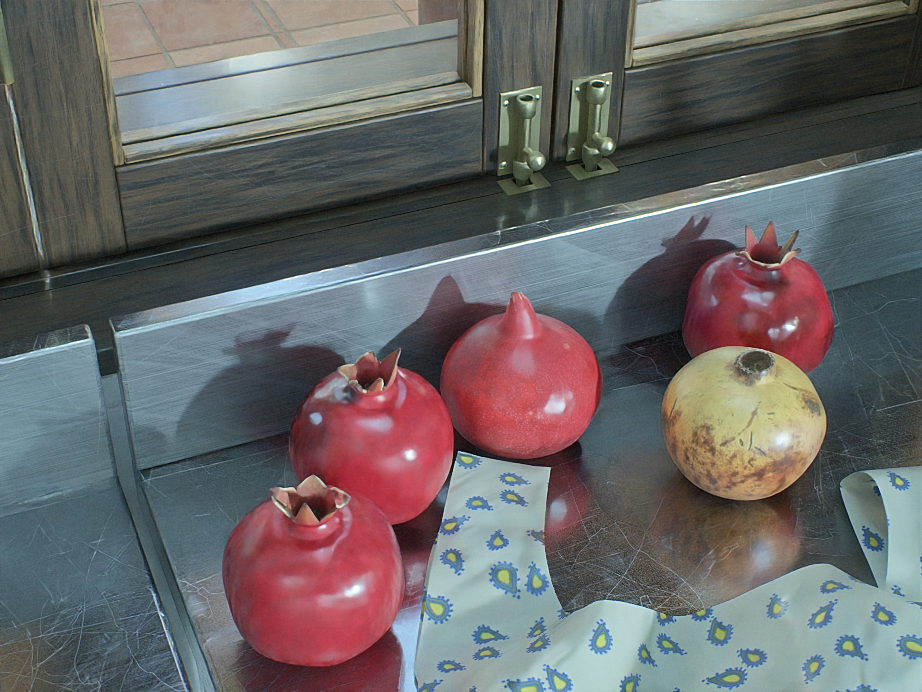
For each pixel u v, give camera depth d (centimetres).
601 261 89.6
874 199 96.2
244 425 85.8
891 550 78.4
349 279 82.9
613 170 100.3
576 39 95.1
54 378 78.6
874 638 69.0
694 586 78.2
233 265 90.8
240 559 70.0
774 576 78.8
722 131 105.0
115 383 85.3
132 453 84.3
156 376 81.2
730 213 91.6
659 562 79.5
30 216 87.1
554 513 82.4
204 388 83.1
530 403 81.1
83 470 83.0
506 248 86.0
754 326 85.9
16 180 85.2
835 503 83.4
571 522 81.9
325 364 85.6
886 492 79.4
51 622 75.6
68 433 81.1
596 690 70.5
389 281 83.9
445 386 83.9
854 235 97.4
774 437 78.3
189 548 79.9
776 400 79.0
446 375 84.0
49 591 77.2
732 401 79.0
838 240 97.1
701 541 80.8
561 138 99.4
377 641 74.9
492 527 78.3
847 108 108.0
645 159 101.7
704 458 79.5
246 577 69.4
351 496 72.4
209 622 75.7
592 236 88.1
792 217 94.1
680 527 81.7
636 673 72.1
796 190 92.8
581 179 99.4
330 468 76.6
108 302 87.6
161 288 88.8
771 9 121.2
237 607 70.2
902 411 89.9
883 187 95.8
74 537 80.4
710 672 72.4
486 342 83.0
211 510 82.2
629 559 79.7
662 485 84.4
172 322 79.7
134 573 78.4
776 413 78.6
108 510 82.1
